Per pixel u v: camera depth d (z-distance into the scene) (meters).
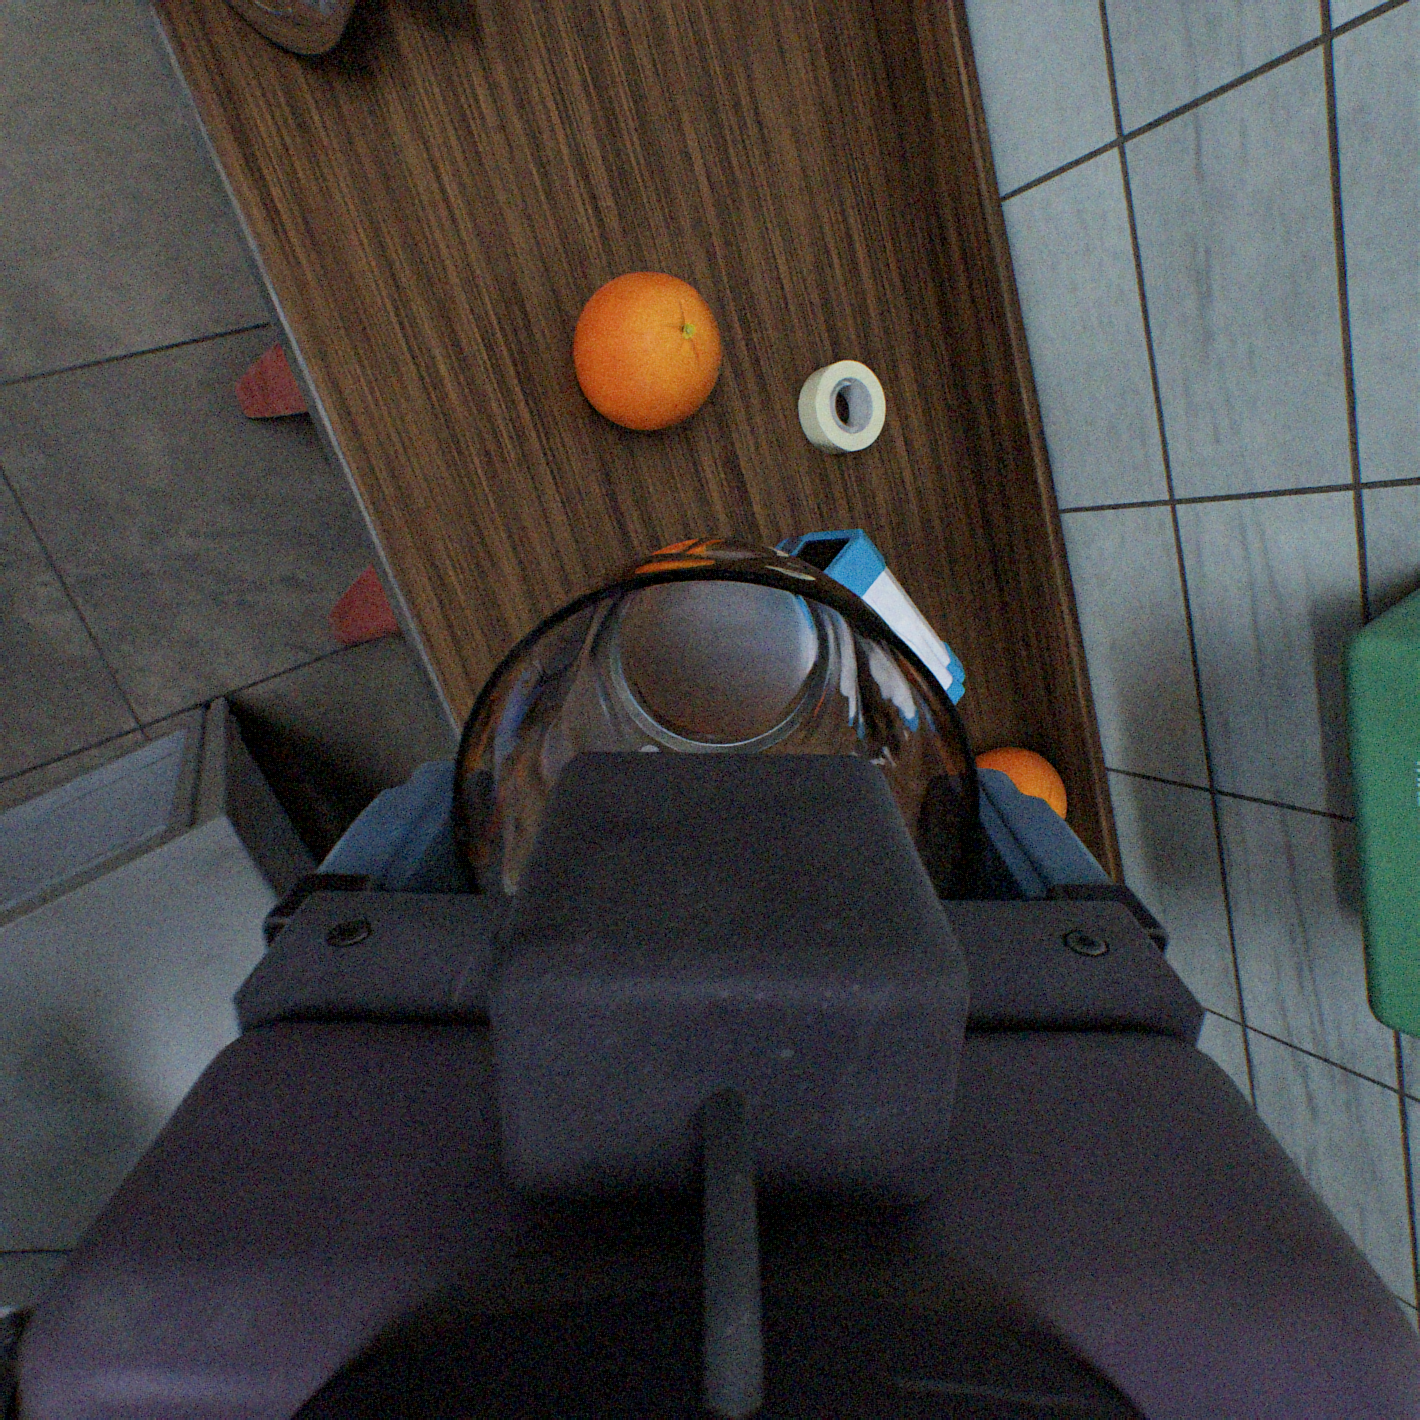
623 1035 0.056
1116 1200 0.063
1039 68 0.490
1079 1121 0.070
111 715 1.043
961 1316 0.056
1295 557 0.483
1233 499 0.498
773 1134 0.059
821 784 0.079
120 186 0.982
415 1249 0.059
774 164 0.528
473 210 0.451
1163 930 0.105
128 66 0.972
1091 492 0.575
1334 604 0.475
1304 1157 0.653
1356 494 0.445
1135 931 0.095
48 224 0.956
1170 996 0.085
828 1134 0.059
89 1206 0.518
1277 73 0.402
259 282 0.424
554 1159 0.060
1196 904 0.642
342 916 0.097
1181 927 0.663
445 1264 0.058
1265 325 0.448
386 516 0.451
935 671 0.422
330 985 0.086
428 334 0.448
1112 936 0.095
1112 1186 0.064
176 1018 0.527
